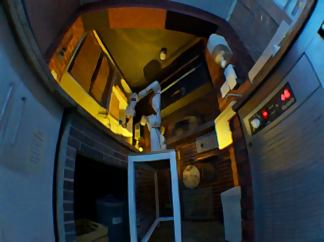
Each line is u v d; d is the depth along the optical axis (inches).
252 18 37.64
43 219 7.90
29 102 8.72
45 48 24.52
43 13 17.63
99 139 28.14
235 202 24.61
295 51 7.86
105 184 50.09
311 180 4.65
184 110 81.81
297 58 7.75
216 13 56.01
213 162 57.70
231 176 49.10
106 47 67.12
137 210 42.77
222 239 27.96
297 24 5.62
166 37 67.51
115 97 76.45
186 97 74.48
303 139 7.43
